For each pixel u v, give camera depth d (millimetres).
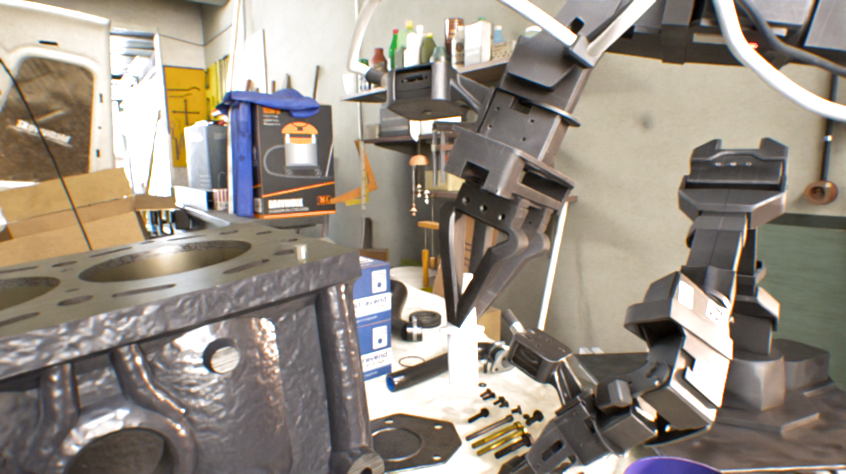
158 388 201
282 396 239
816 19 256
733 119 1643
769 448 657
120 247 310
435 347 1154
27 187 1942
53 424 180
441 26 2813
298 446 248
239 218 2762
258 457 231
